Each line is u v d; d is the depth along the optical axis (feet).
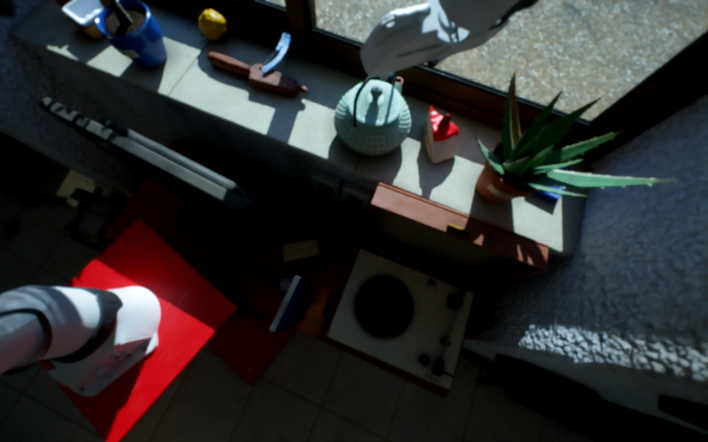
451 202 2.006
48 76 2.793
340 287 2.800
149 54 2.171
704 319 1.103
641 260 1.448
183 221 2.932
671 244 1.335
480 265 2.408
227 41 2.424
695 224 1.269
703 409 1.222
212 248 2.896
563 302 1.857
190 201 2.700
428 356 2.384
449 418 4.219
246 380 4.290
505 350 2.445
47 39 2.397
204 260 2.858
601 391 2.271
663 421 2.375
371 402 4.265
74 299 1.449
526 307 2.211
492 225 1.813
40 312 1.244
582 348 1.582
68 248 4.893
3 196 5.161
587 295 1.691
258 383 4.317
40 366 4.337
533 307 2.131
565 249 1.916
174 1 2.397
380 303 2.469
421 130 2.184
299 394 4.282
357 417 4.203
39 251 4.869
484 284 2.421
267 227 2.152
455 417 4.224
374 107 1.822
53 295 1.357
